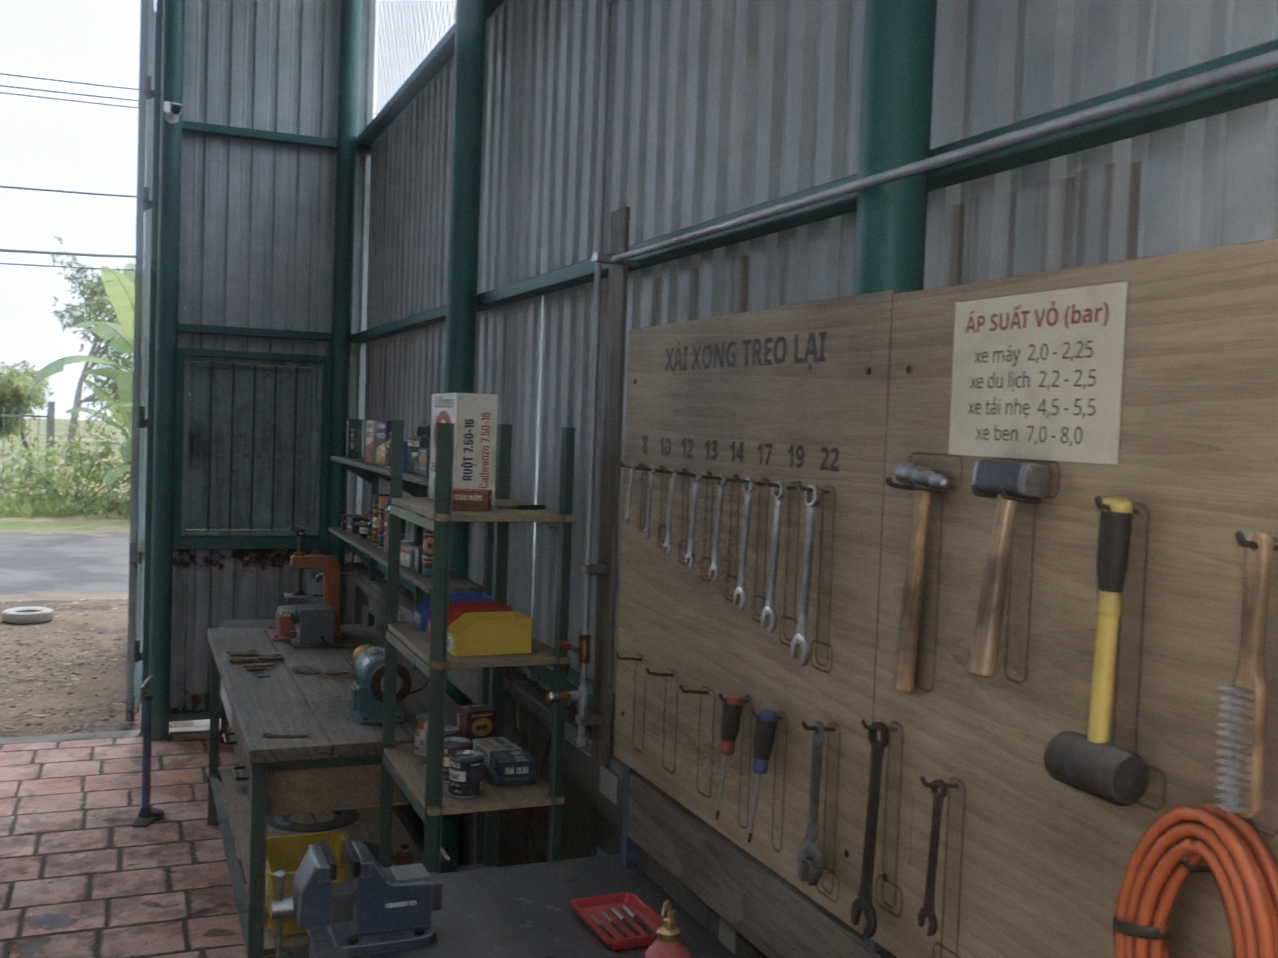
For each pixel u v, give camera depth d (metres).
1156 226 1.610
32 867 4.748
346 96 6.891
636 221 3.290
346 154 6.906
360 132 7.079
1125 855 1.315
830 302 1.892
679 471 2.400
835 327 1.878
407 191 6.057
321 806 3.598
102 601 11.233
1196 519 1.236
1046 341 1.442
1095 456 1.366
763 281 2.612
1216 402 1.216
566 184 3.854
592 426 2.930
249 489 6.950
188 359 6.731
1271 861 1.135
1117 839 1.326
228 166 6.799
